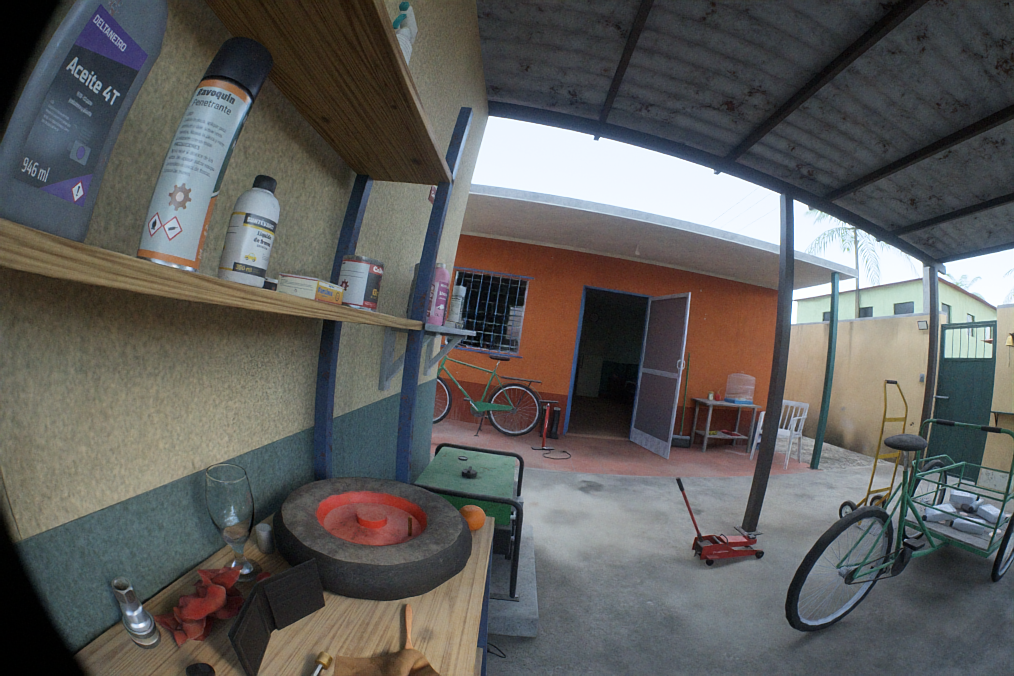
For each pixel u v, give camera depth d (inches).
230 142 7.77
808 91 58.39
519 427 188.89
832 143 74.84
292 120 19.08
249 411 19.45
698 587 61.59
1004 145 42.14
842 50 46.62
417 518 24.19
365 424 42.13
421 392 69.20
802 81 58.87
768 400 93.11
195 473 12.90
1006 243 74.97
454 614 16.72
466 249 190.49
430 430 79.30
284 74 14.28
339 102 18.24
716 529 90.69
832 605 48.90
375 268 25.07
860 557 66.00
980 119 41.02
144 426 9.29
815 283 190.94
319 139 23.33
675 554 76.15
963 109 42.40
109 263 3.22
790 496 117.07
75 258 2.16
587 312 387.68
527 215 156.56
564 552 73.53
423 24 33.97
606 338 388.91
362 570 15.31
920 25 31.17
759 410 209.70
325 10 10.31
